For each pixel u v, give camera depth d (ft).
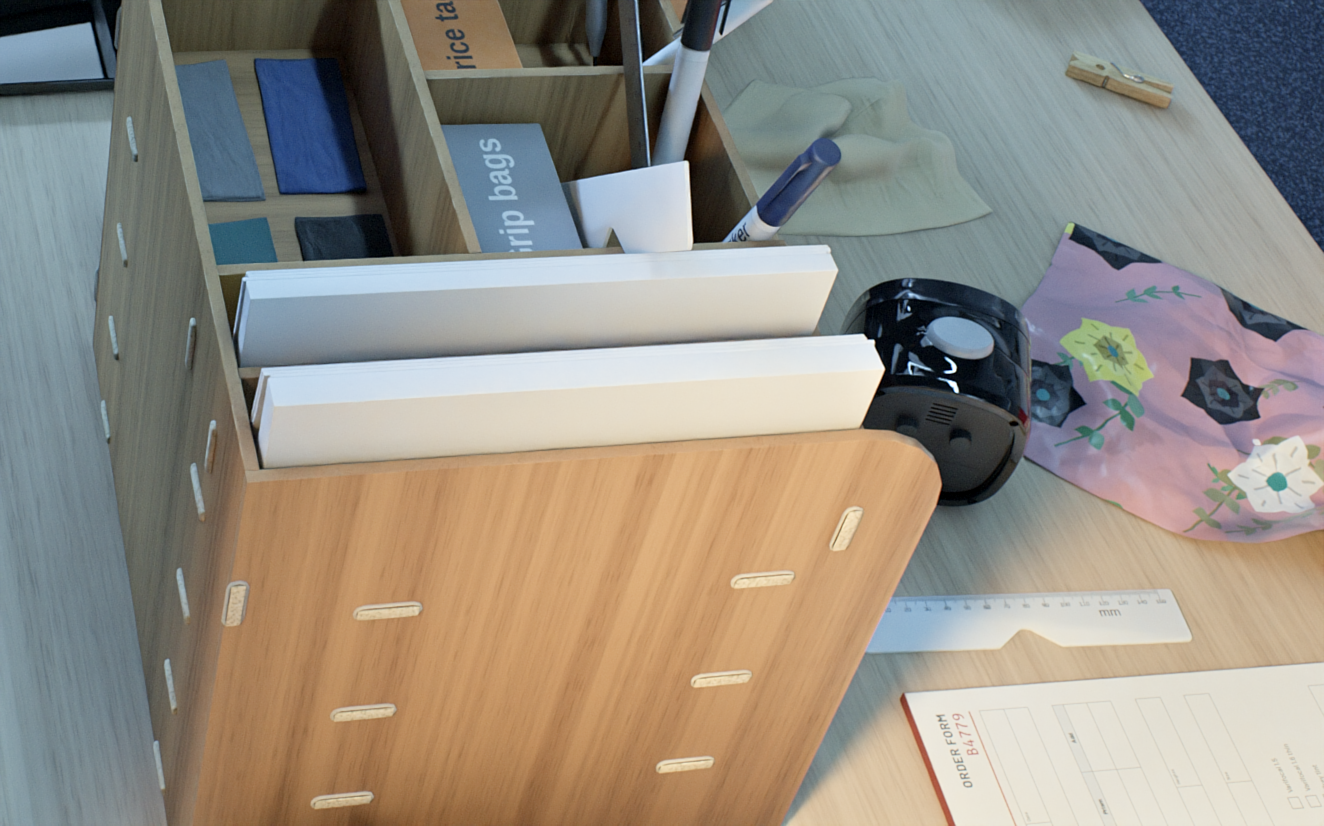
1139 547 3.696
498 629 2.705
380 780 2.887
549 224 2.893
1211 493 3.797
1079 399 3.876
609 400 2.492
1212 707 3.459
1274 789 3.365
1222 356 4.017
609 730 2.915
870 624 2.866
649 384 2.487
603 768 2.978
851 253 4.106
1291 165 8.392
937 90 4.486
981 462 3.596
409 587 2.609
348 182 3.119
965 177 4.306
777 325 2.709
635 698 2.874
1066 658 3.509
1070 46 4.654
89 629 3.292
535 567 2.632
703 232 3.078
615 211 2.790
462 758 2.890
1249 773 3.380
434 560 2.582
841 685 2.955
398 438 2.464
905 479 2.660
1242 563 3.703
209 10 3.236
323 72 3.282
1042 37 4.663
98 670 3.244
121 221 3.296
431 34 3.124
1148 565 3.671
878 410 3.555
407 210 2.996
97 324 3.613
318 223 3.055
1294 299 4.190
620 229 2.774
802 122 4.267
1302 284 4.224
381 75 3.103
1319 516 3.688
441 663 2.730
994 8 4.711
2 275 3.769
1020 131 4.430
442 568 2.596
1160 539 3.715
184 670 2.882
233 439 2.486
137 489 3.237
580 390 2.470
